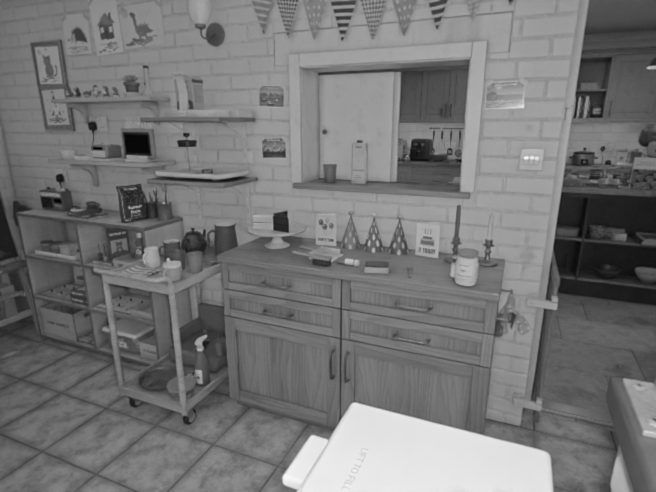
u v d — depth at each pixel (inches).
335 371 74.17
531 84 67.22
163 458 74.00
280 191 89.32
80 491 67.32
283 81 83.02
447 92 223.84
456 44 69.35
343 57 76.87
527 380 86.61
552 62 65.41
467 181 73.92
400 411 71.47
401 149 237.80
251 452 75.39
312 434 79.77
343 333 71.68
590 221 144.99
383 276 66.43
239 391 84.29
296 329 75.54
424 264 72.17
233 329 80.84
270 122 86.36
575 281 144.23
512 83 68.09
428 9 70.24
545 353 76.23
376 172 88.14
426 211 78.53
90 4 96.18
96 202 106.41
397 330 68.01
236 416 84.69
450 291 62.03
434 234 74.80
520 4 65.16
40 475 70.40
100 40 97.60
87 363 103.49
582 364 103.22
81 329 111.73
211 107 90.85
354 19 75.09
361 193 82.56
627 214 140.37
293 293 73.58
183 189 99.21
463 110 223.30
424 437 16.62
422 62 73.36
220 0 83.97
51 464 72.69
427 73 225.31
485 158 72.49
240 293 78.09
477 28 68.18
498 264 72.19
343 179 91.05
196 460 73.57
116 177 106.29
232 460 73.58
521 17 65.61
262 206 91.93
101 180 108.60
